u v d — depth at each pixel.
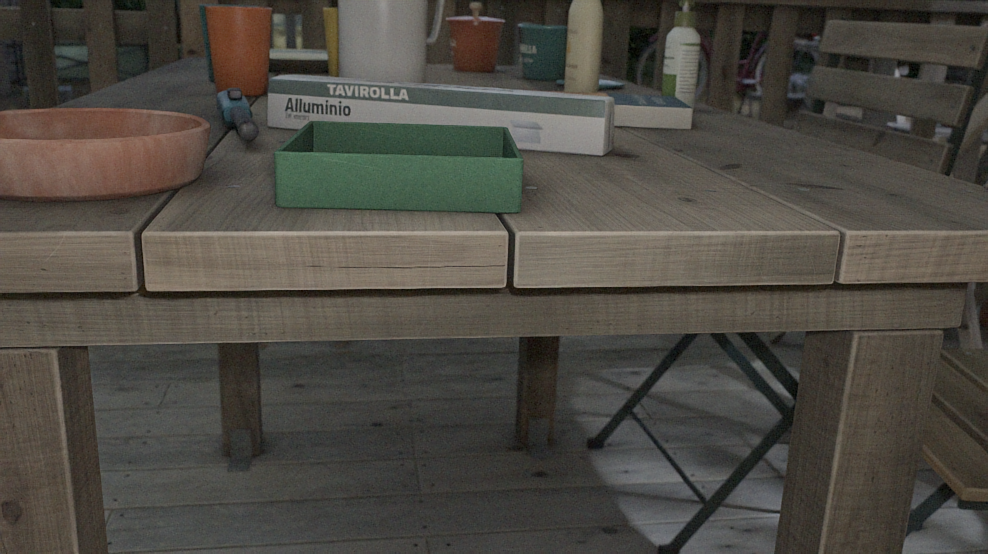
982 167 5.301
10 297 0.532
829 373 0.664
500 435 1.910
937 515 1.666
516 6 2.344
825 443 0.671
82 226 0.458
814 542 0.688
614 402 2.092
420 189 0.515
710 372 2.287
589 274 0.495
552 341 1.810
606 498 1.680
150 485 1.664
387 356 2.310
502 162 0.513
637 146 0.799
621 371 2.271
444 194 0.517
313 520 1.573
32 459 0.564
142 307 0.546
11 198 0.506
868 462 0.663
